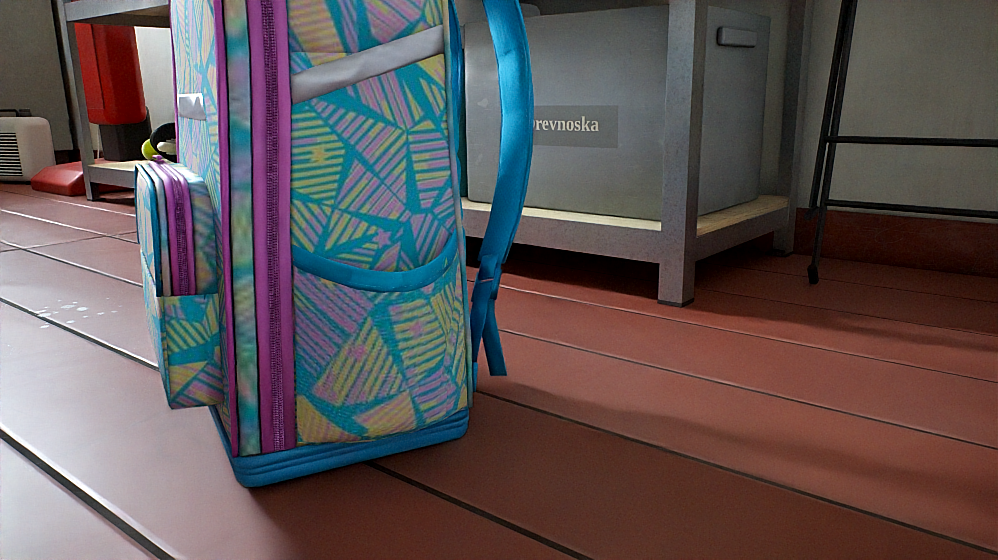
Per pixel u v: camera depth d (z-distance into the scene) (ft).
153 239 1.631
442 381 1.818
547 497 1.766
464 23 4.165
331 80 1.636
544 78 3.733
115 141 7.851
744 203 4.009
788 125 4.171
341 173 1.692
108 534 1.643
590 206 3.710
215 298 1.715
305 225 1.683
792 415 2.187
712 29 3.405
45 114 9.742
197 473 1.903
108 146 7.980
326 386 1.724
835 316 3.124
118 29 7.544
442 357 1.795
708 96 3.473
